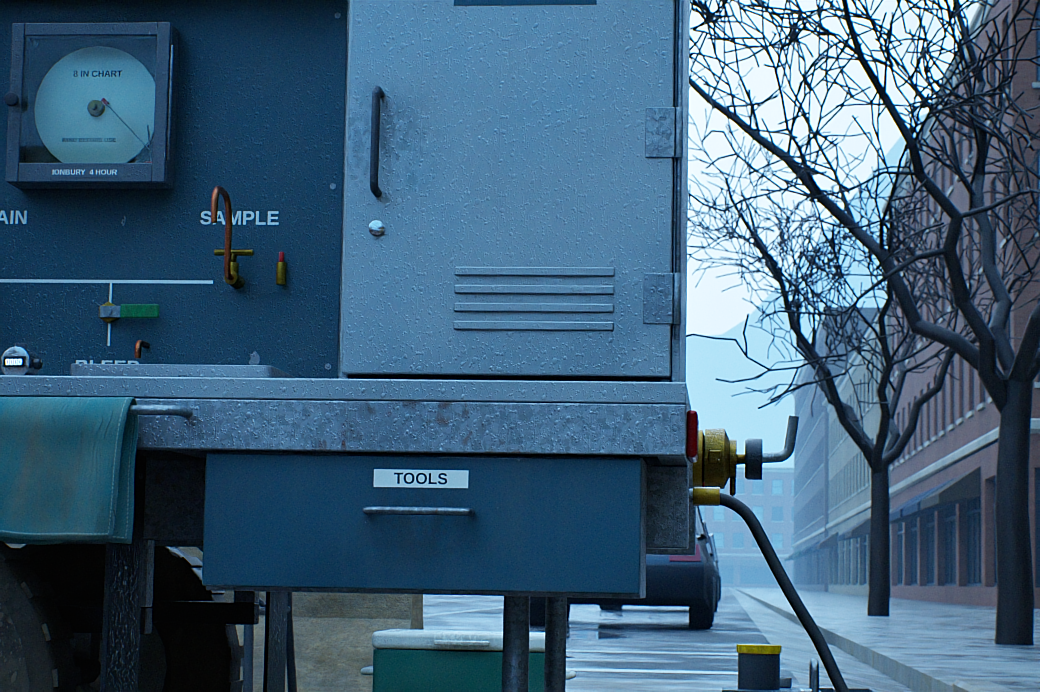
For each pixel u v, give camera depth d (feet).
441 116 9.981
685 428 9.680
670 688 30.776
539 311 9.827
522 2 10.004
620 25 9.951
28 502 9.663
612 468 9.726
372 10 10.067
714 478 11.715
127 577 10.221
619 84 9.921
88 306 11.174
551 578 9.698
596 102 9.922
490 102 9.968
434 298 9.892
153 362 11.110
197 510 10.655
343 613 20.871
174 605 13.147
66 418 9.701
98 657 13.309
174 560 13.583
